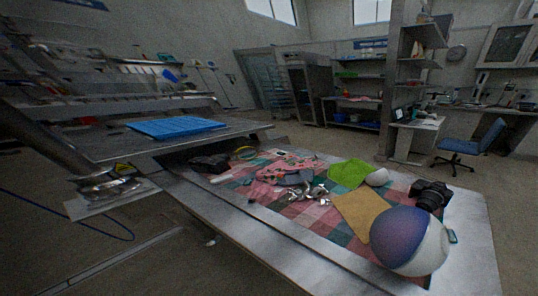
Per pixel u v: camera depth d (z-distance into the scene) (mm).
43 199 1459
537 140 2180
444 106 2424
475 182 1861
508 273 972
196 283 890
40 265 957
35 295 829
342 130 3688
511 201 1572
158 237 1140
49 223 1226
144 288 864
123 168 616
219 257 1022
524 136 2234
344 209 488
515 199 1601
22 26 2461
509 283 923
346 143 2929
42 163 2043
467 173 2044
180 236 1150
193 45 3983
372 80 3356
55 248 1052
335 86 3727
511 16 4516
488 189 1743
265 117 4756
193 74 4148
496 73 2456
